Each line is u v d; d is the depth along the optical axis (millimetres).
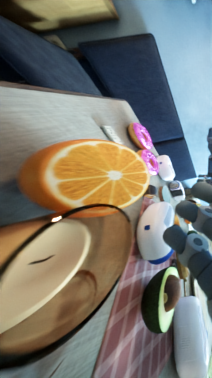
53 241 74
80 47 616
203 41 734
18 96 106
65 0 483
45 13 521
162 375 167
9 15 501
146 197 287
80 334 97
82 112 174
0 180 82
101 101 229
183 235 109
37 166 69
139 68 706
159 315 143
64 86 482
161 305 153
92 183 92
